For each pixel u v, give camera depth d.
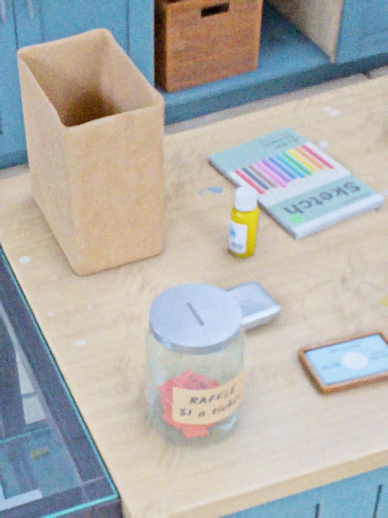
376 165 1.510
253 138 1.595
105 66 1.447
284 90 3.321
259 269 1.374
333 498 1.215
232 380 1.105
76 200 1.315
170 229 1.456
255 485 1.122
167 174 1.552
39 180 1.479
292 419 1.183
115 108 1.461
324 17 3.207
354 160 1.525
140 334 1.309
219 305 1.103
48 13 2.838
